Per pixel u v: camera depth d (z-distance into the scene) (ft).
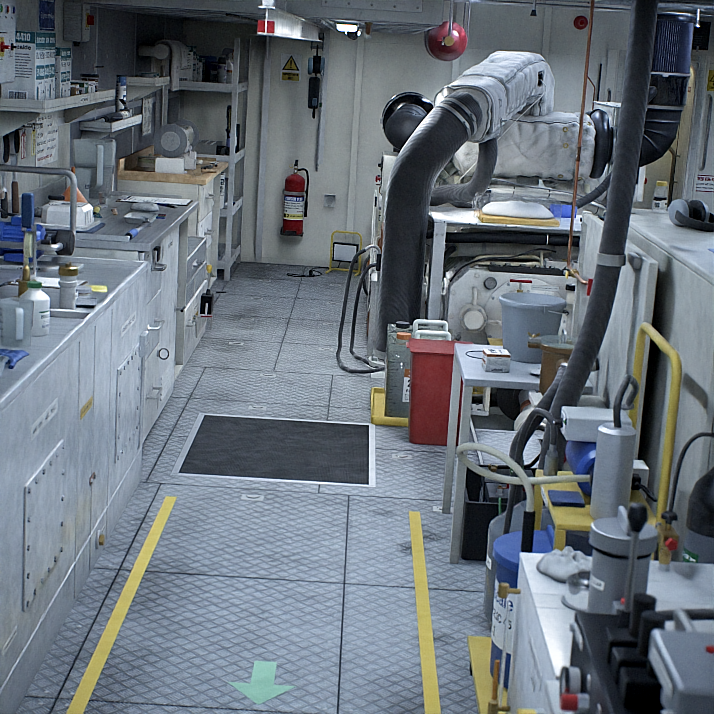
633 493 11.813
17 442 10.877
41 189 20.029
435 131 22.706
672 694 5.289
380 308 24.310
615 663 6.728
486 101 23.074
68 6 20.900
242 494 17.227
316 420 20.823
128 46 26.727
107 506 15.154
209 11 21.595
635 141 12.616
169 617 13.461
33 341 12.645
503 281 23.633
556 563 9.334
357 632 13.388
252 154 34.804
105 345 14.474
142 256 17.231
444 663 12.829
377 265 24.800
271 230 35.191
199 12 23.488
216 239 30.774
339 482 17.942
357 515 16.733
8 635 10.977
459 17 33.964
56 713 11.435
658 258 13.159
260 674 12.362
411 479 18.271
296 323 27.976
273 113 34.592
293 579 14.611
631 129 12.584
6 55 16.128
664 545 9.490
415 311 24.248
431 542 15.971
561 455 13.343
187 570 14.674
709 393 11.021
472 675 12.605
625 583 8.110
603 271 12.913
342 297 31.194
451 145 22.793
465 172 26.268
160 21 30.548
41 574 11.928
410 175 23.127
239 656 12.706
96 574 14.411
